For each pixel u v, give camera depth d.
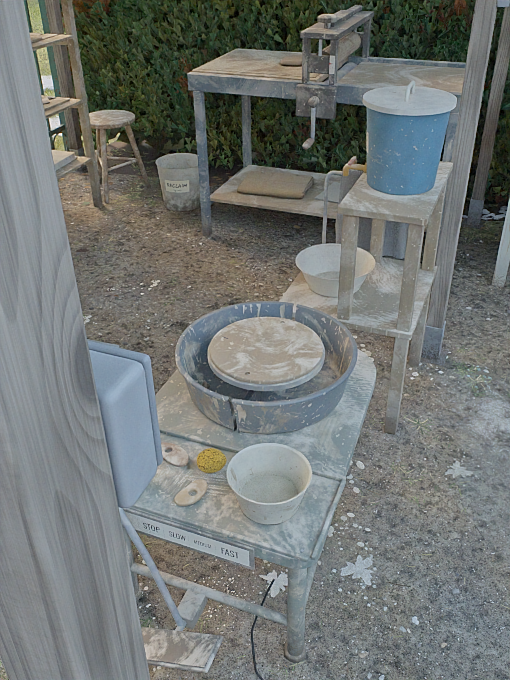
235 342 1.799
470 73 2.076
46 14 4.120
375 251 2.437
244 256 3.441
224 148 4.258
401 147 1.902
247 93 3.133
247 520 1.457
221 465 1.570
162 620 1.741
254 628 1.718
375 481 2.132
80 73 3.593
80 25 4.325
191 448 1.647
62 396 0.296
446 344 2.756
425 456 2.221
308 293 2.281
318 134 3.994
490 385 2.528
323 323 1.919
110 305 3.059
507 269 3.084
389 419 2.281
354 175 2.403
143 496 1.520
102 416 0.334
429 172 1.966
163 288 3.180
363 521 1.999
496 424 2.346
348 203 1.948
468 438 2.289
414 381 2.556
